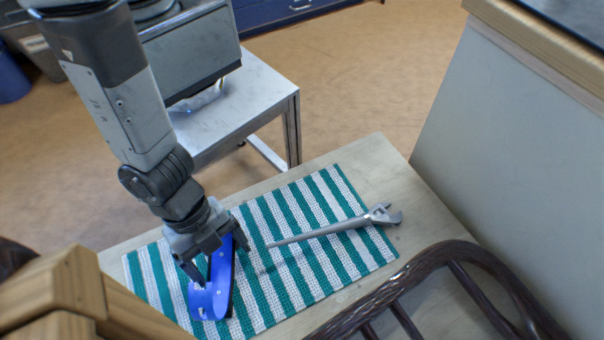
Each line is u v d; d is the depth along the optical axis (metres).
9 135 1.542
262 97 0.830
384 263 0.602
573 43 0.407
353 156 0.748
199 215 0.469
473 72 0.549
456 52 0.565
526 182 0.541
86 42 0.274
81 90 0.322
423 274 0.533
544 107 0.464
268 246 0.574
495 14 0.466
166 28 0.624
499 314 0.521
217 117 0.793
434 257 0.554
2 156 1.470
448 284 0.581
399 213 0.651
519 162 0.538
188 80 0.726
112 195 1.341
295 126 0.963
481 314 0.552
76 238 1.236
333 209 0.668
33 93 1.707
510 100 0.508
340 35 1.943
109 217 1.283
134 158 0.376
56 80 1.734
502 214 0.618
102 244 1.220
